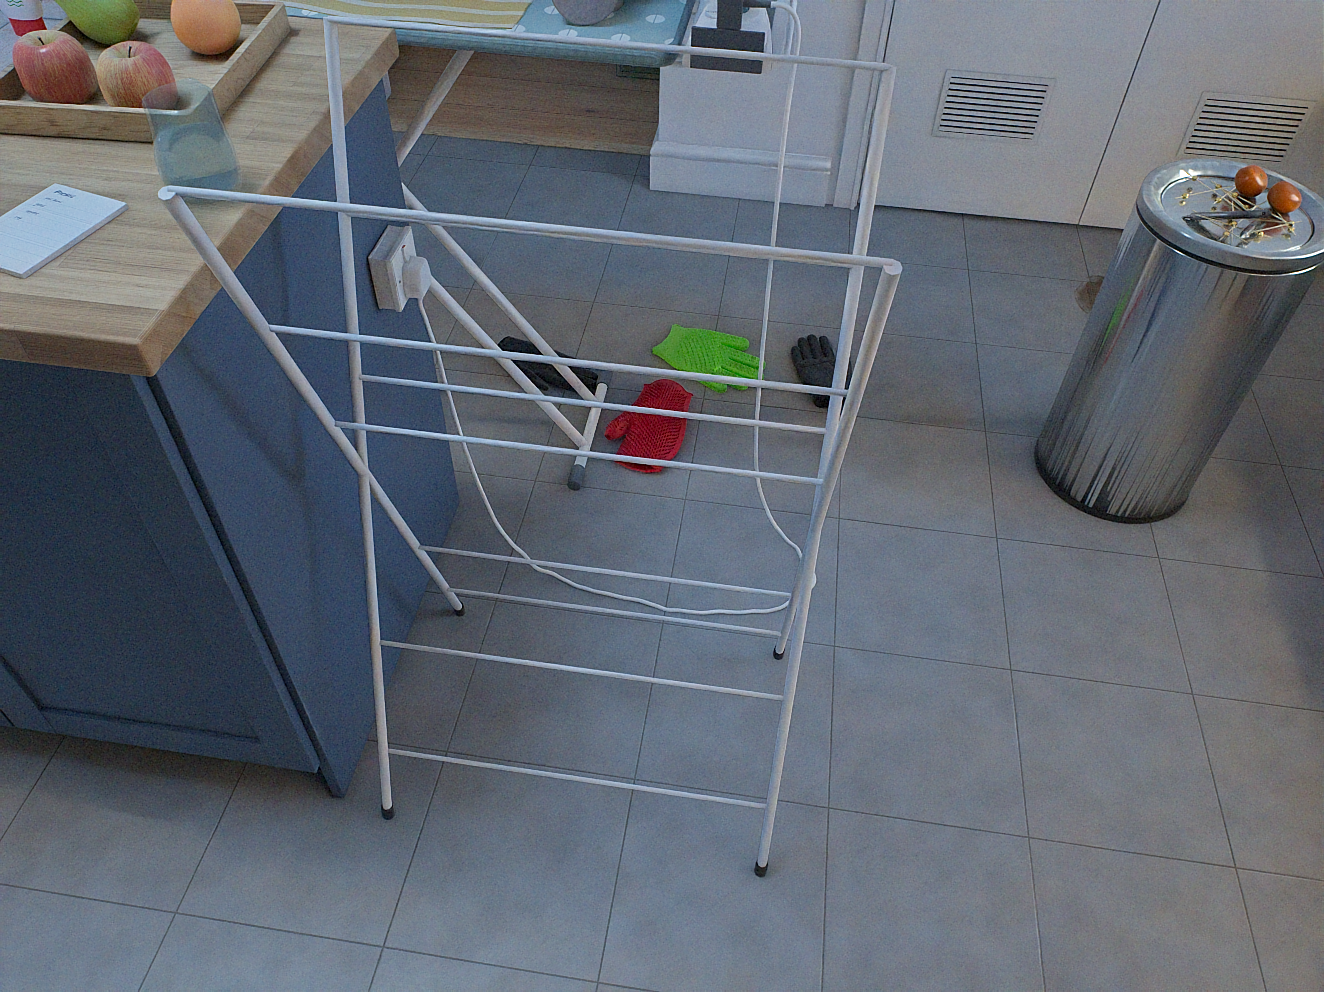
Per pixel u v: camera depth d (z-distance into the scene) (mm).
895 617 1794
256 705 1321
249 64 1170
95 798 1526
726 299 2433
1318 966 1399
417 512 1712
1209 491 2027
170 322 888
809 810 1540
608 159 2880
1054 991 1369
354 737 1546
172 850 1474
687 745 1610
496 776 1566
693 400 2179
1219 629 1792
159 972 1359
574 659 1717
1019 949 1406
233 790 1540
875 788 1567
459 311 1840
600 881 1457
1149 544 1926
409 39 1375
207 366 1011
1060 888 1466
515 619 1771
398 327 1520
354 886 1444
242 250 993
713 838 1506
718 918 1425
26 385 936
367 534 1286
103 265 920
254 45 1179
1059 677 1715
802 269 2527
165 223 969
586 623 1769
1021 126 2512
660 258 2546
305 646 1326
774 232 1477
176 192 785
